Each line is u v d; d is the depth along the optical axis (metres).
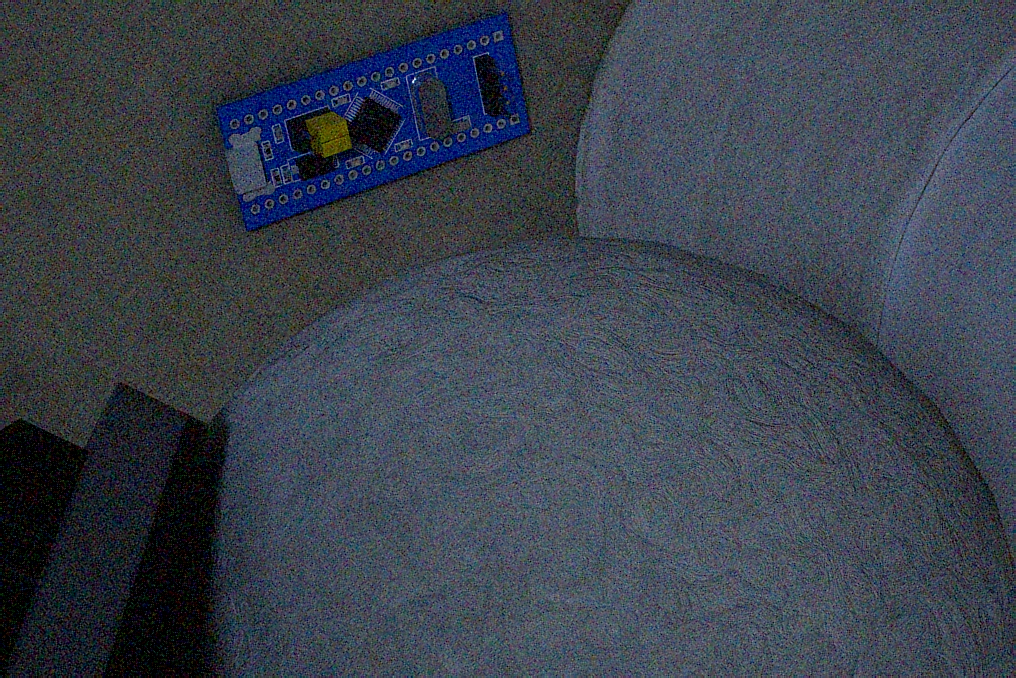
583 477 0.139
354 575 0.140
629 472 0.139
